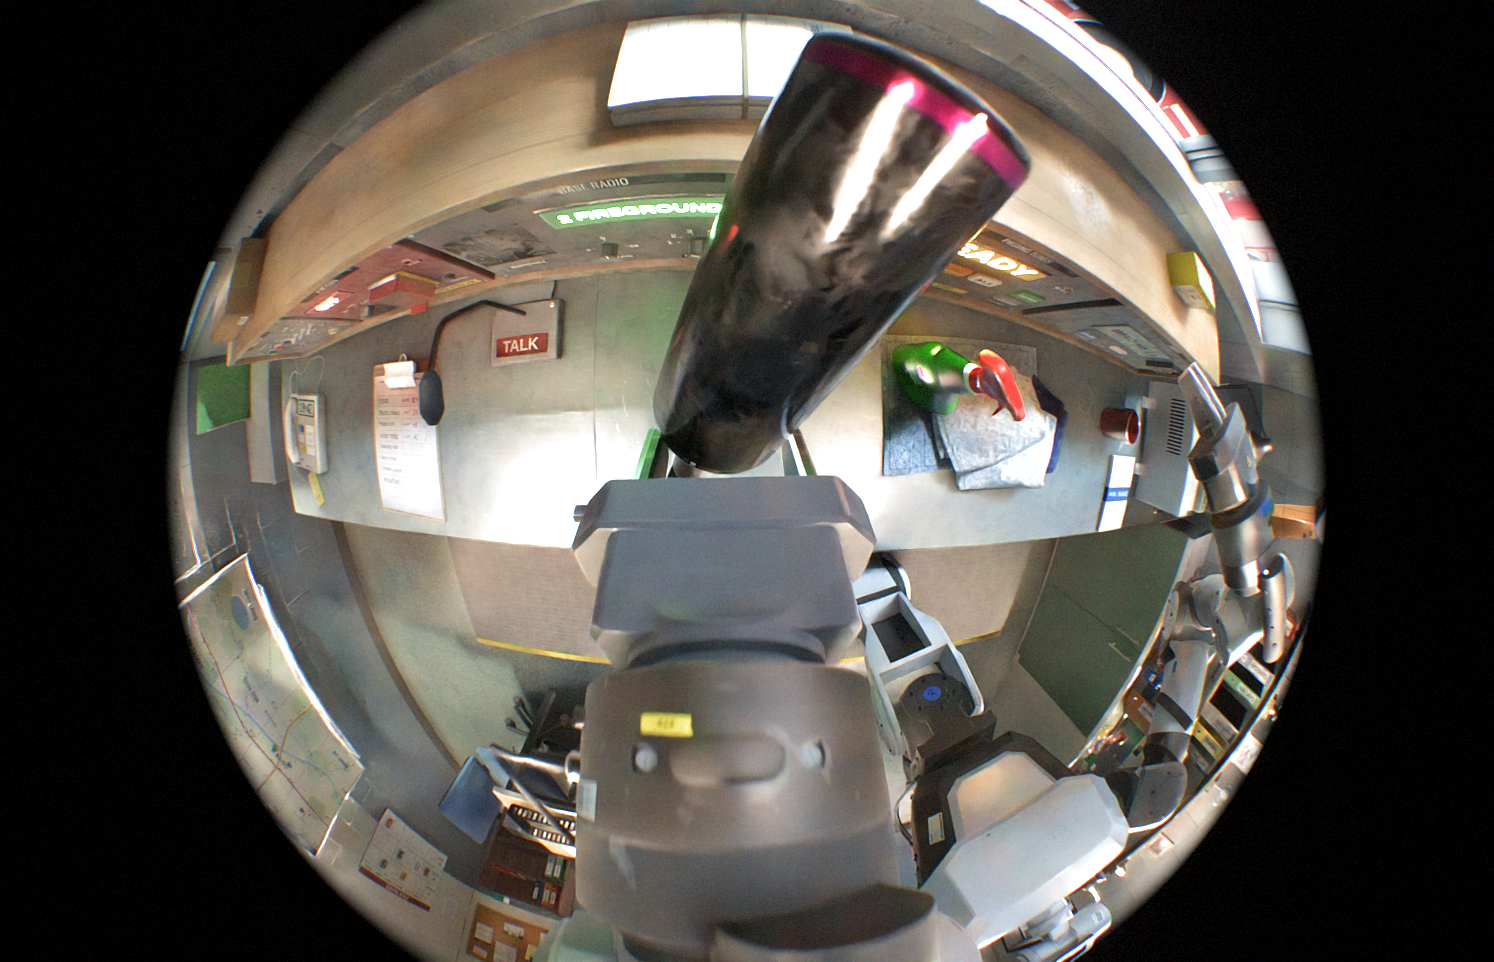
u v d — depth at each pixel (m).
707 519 0.127
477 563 1.392
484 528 0.580
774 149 0.066
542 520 0.584
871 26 0.140
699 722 0.064
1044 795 0.209
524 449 0.551
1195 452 0.139
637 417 0.553
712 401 0.139
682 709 0.066
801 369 0.117
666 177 0.237
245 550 0.446
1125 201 0.197
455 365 0.500
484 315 0.484
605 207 0.278
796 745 0.062
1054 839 0.146
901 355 0.508
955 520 0.637
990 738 0.389
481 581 1.416
